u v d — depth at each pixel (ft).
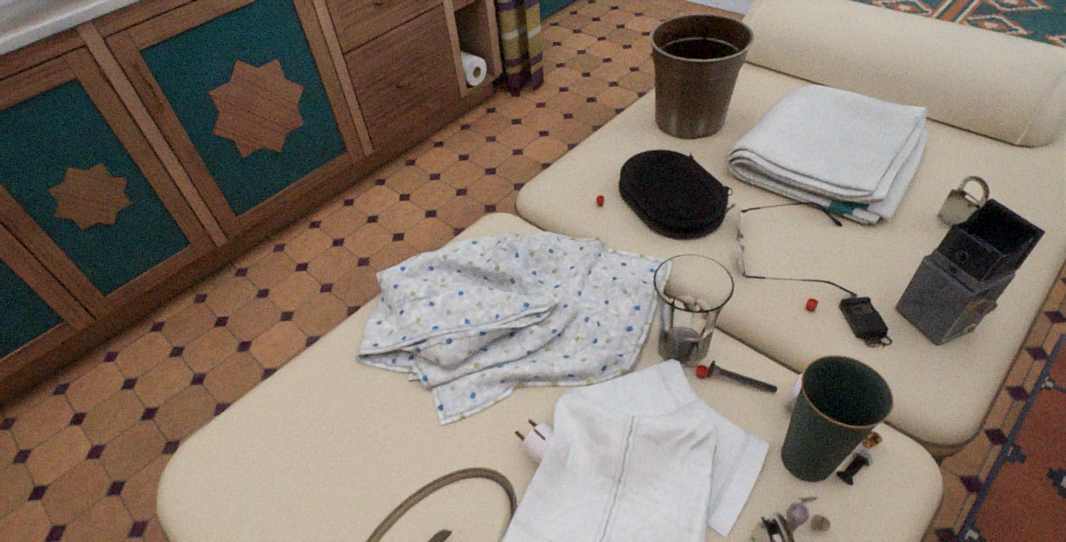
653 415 2.084
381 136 7.147
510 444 2.251
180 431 5.258
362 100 6.723
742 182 3.111
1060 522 3.966
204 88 5.464
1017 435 4.389
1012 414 4.521
